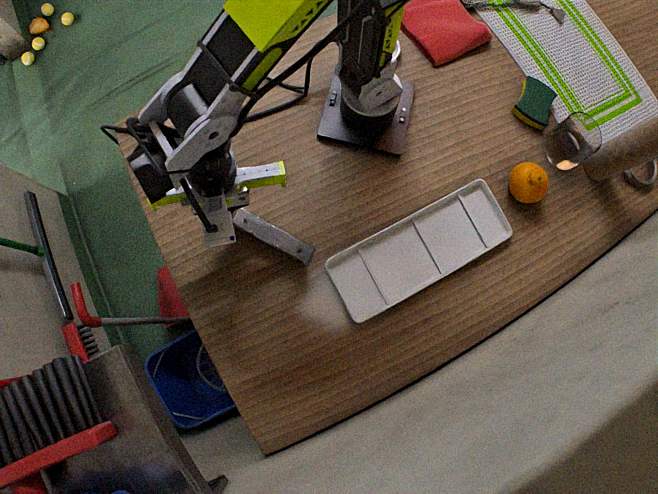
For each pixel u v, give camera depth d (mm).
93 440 352
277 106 707
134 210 1593
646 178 694
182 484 393
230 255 675
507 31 740
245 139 705
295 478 476
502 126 708
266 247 676
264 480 518
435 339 652
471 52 733
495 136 705
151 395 433
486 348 613
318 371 646
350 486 380
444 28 711
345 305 647
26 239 1145
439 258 669
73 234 1511
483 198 684
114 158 1629
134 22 1744
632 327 341
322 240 678
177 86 386
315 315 659
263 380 644
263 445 627
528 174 625
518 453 274
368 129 679
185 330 1520
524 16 748
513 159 698
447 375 595
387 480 354
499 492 238
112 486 391
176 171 413
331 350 651
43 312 1076
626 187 691
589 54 736
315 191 690
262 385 642
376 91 561
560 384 341
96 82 1692
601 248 672
